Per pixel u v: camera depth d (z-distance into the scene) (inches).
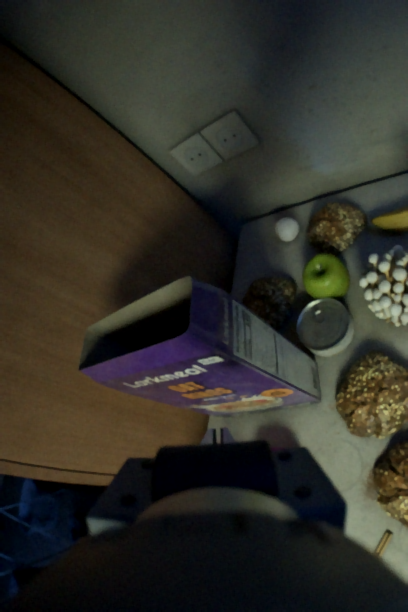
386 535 10.25
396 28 9.82
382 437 12.47
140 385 13.09
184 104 17.85
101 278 17.74
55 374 14.73
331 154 19.03
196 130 19.74
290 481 3.86
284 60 13.68
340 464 13.61
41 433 13.55
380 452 12.53
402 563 9.12
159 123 19.63
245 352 10.53
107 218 18.54
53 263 15.43
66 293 15.86
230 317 10.46
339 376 15.84
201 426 22.65
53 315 15.12
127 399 17.97
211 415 20.74
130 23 12.79
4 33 12.82
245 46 13.39
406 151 16.70
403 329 14.30
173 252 22.84
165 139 20.95
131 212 20.12
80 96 17.93
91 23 12.77
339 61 12.79
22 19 12.07
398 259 13.47
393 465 11.04
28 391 13.46
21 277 13.96
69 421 14.87
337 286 16.31
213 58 14.44
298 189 23.02
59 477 13.78
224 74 15.33
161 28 13.00
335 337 15.68
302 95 15.50
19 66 13.89
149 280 20.67
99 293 17.52
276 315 19.49
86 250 17.14
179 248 23.41
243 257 25.52
